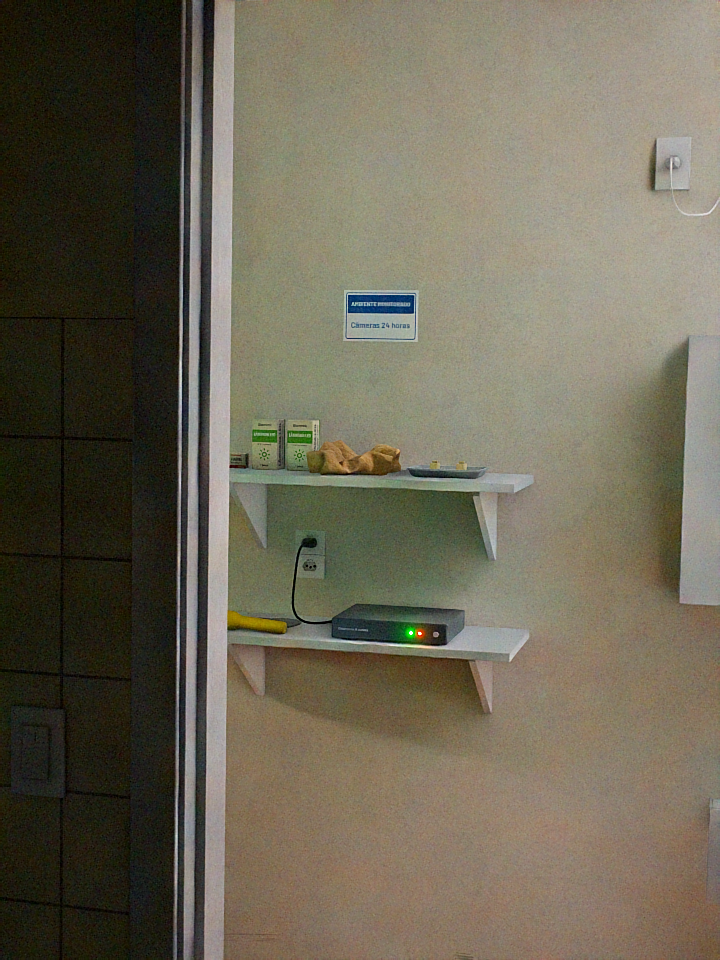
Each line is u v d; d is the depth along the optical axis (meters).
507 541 3.360
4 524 1.840
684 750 3.292
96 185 1.786
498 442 3.349
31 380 1.817
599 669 3.327
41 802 1.854
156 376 1.771
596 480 3.299
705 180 3.195
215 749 1.914
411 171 3.356
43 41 1.790
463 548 3.386
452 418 3.372
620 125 3.232
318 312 3.434
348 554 3.457
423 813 3.455
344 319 3.417
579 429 3.301
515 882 3.411
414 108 3.344
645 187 3.228
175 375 1.764
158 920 1.820
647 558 3.283
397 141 3.359
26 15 1.793
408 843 3.469
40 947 1.869
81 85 1.782
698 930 3.312
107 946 1.845
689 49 3.184
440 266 3.354
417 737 3.446
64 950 1.860
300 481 3.158
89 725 1.830
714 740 3.273
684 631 3.273
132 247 1.780
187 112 1.750
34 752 1.837
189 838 1.833
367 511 3.438
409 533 3.416
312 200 3.419
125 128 1.771
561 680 3.351
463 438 3.369
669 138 3.195
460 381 3.361
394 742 3.461
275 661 3.521
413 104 3.344
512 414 3.336
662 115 3.208
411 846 3.468
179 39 1.734
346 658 3.476
